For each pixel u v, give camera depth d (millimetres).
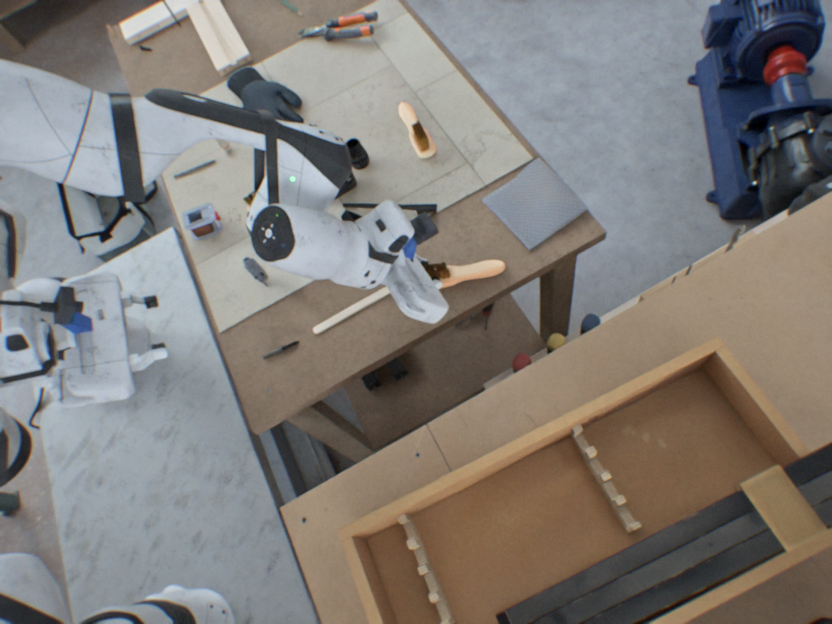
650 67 1956
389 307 924
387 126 1093
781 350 776
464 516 756
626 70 1971
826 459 604
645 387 725
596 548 709
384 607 696
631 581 626
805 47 1591
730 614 660
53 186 2294
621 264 1660
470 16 2244
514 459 750
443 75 1122
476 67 2117
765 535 599
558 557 713
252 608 879
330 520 796
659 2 2079
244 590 893
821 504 591
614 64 1993
